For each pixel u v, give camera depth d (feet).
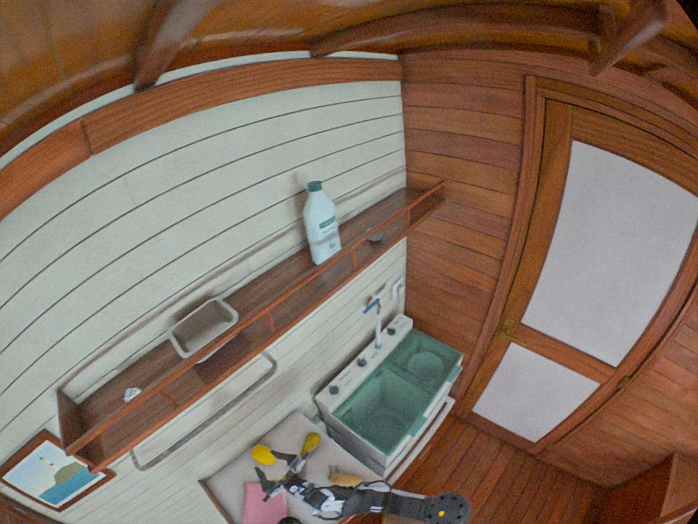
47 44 0.266
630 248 1.636
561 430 3.207
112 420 1.008
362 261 2.258
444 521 1.319
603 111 1.267
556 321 2.753
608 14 0.293
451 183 3.017
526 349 3.314
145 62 0.733
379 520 3.823
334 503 1.522
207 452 2.488
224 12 0.764
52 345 1.097
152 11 0.483
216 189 1.753
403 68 2.530
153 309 1.673
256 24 1.047
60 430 0.872
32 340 0.964
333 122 2.268
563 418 3.137
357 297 3.577
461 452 4.690
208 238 1.841
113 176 1.196
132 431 1.173
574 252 2.236
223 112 1.555
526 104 1.845
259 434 3.087
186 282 1.816
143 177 1.345
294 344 2.968
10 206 0.677
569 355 2.713
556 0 0.474
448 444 4.925
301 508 2.320
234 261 2.071
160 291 1.678
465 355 4.308
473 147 2.564
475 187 2.811
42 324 1.023
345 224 2.807
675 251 1.129
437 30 1.133
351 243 2.056
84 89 0.811
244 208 1.975
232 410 2.588
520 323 3.206
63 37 0.301
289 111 1.914
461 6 0.891
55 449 1.054
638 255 1.571
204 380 1.491
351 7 1.017
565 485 3.084
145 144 1.273
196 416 2.238
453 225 3.308
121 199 1.285
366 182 2.900
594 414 2.516
